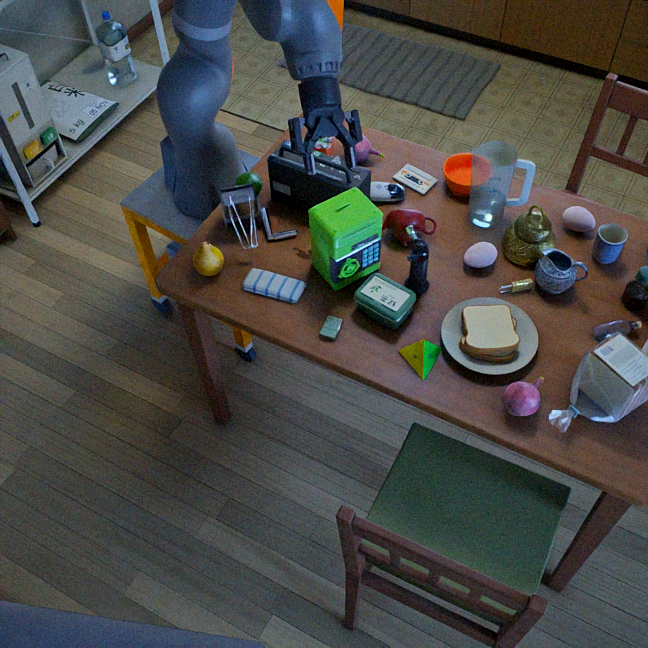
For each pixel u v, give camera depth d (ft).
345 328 5.518
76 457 7.492
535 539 5.448
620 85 6.699
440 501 5.637
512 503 5.616
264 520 7.058
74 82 10.432
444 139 10.251
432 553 4.203
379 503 5.638
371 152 6.470
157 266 7.987
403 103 10.736
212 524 7.045
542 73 11.087
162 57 10.406
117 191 9.773
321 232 5.388
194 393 7.910
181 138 6.334
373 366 5.313
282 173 5.998
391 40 11.612
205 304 5.680
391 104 10.728
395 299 5.413
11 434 7.663
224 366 8.105
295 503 7.155
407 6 11.437
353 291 5.725
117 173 9.980
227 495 7.216
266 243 6.041
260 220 6.196
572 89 10.846
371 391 7.878
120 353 8.237
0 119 8.353
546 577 6.686
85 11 10.533
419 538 5.471
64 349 8.285
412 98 10.740
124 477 7.351
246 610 6.570
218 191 6.860
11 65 8.133
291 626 6.482
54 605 6.631
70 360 8.195
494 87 10.912
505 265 5.848
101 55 10.803
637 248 5.925
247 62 11.407
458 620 5.265
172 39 11.814
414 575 4.792
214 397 7.209
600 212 6.168
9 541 6.989
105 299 8.697
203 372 6.885
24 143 8.736
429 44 11.587
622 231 5.702
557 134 10.263
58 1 10.227
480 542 5.443
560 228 6.071
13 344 8.340
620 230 5.716
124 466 7.422
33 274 8.949
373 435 7.569
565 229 6.063
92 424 7.713
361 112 10.635
